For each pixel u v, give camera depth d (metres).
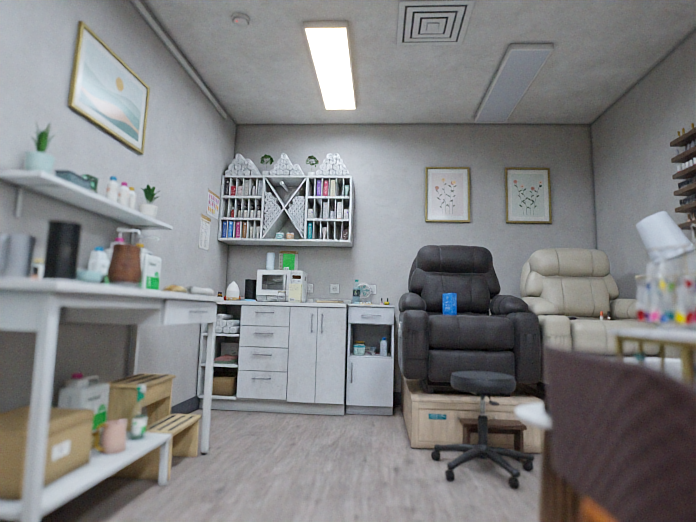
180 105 3.238
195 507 1.830
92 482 1.499
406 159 4.331
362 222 4.282
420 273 3.523
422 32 2.906
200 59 3.329
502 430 2.578
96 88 2.250
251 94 3.864
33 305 1.297
